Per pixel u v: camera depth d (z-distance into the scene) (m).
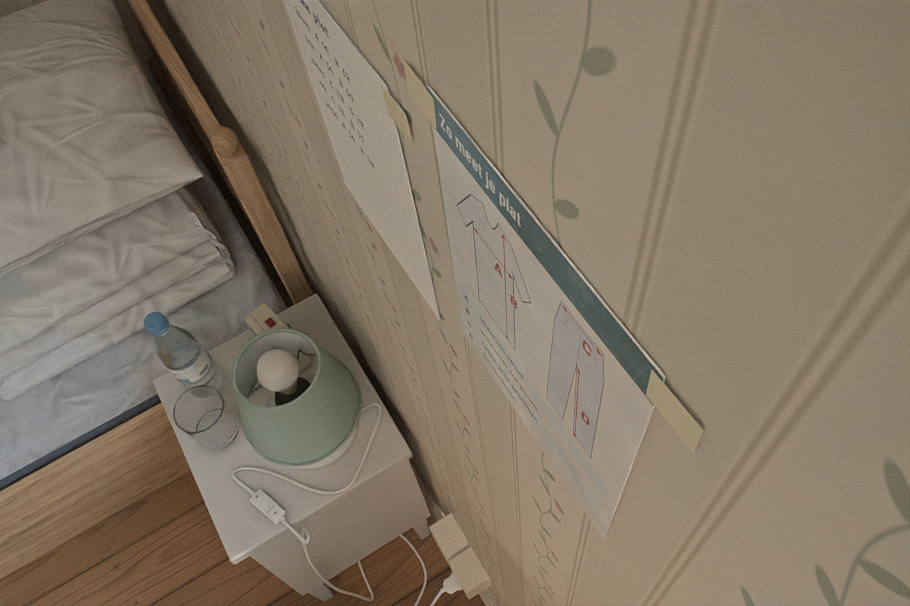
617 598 0.485
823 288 0.156
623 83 0.184
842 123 0.130
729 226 0.175
